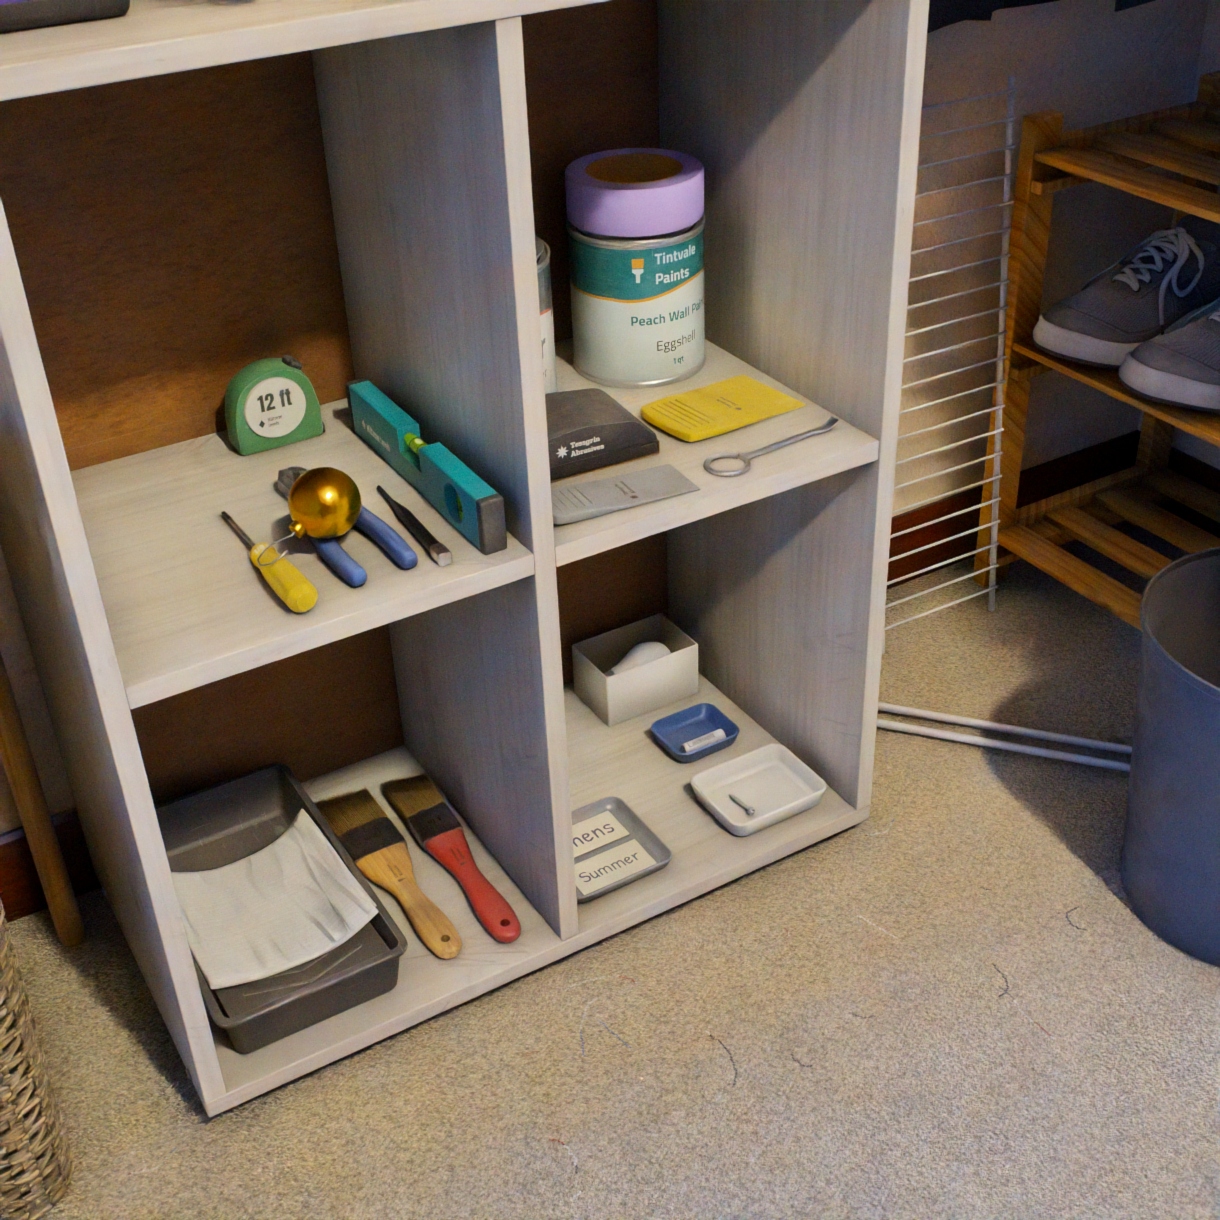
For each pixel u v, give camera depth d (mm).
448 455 1073
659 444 1145
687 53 1219
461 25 889
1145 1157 1085
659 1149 1105
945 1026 1190
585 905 1263
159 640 964
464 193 956
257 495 1118
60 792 1302
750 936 1277
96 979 1262
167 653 952
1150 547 1768
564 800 1158
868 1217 1053
